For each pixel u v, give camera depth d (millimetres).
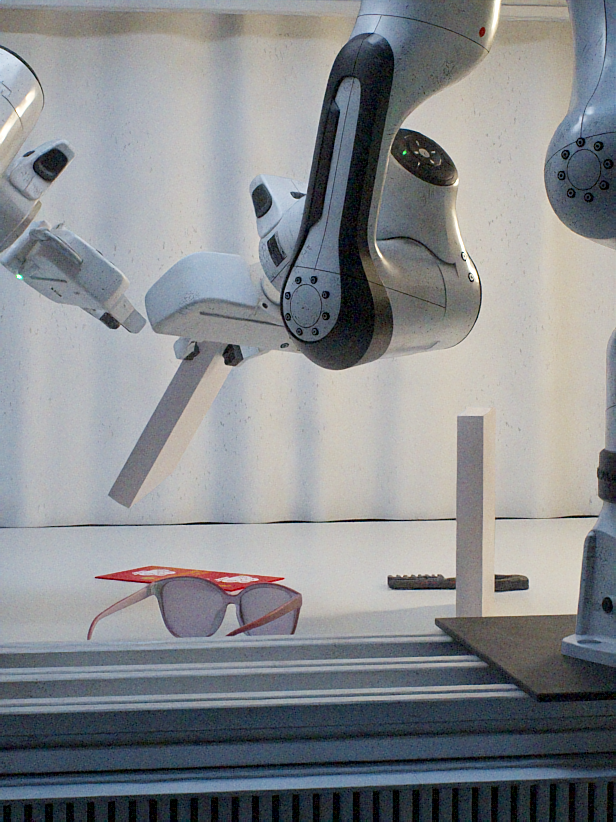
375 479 2602
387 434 2593
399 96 1536
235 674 1352
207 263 1703
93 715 1234
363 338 1541
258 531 2468
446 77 1557
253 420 2546
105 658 1442
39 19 2486
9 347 2496
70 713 1232
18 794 1196
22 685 1329
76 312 2518
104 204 2514
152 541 2369
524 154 2592
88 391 2528
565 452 2631
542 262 2594
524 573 2108
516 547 2319
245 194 2530
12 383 2498
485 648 1412
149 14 2500
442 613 1848
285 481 2580
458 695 1278
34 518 2508
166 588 1703
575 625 1508
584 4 1388
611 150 1296
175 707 1243
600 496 1410
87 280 1748
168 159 2516
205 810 1206
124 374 2524
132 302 2519
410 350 1605
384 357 1596
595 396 2638
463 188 2593
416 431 2592
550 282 2597
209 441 2563
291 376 2571
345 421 2588
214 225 2545
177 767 1244
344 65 1546
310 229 1560
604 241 1330
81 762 1234
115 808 1198
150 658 1447
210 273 1698
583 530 2482
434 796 1231
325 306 1537
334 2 2485
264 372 2550
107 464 2533
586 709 1285
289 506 2585
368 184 1533
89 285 1748
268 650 1460
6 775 1230
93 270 1749
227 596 1680
